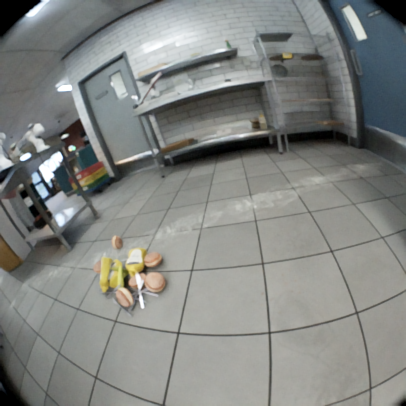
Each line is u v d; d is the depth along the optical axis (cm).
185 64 152.6
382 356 16.8
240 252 74.3
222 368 34.7
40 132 113.8
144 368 36.9
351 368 20.1
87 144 250.3
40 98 198.8
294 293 50.2
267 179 127.3
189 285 66.1
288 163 144.9
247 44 133.0
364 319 30.9
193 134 221.0
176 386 30.7
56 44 77.4
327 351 28.8
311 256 60.4
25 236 144.7
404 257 38.0
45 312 60.4
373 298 34.7
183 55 150.3
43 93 189.2
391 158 96.3
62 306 64.6
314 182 106.0
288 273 57.9
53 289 77.9
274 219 86.4
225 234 87.3
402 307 24.8
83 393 22.8
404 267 35.1
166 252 87.0
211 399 25.7
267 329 42.5
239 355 37.4
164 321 53.3
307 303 45.2
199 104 194.4
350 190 86.5
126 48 137.7
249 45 133.7
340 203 80.1
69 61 133.5
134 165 264.7
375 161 108.2
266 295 53.4
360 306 35.3
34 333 45.2
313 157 144.7
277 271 60.3
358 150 137.5
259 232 81.6
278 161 155.1
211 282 64.7
